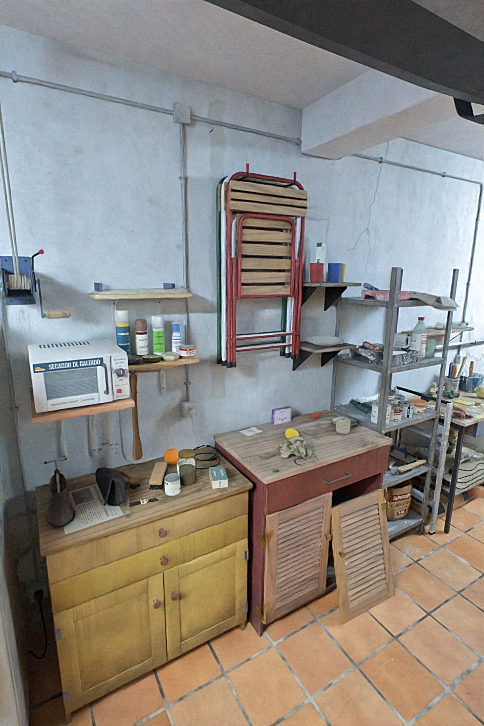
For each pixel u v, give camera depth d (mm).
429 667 1641
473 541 2419
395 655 1691
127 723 1428
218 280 1792
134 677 1512
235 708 1480
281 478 1596
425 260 2590
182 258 1719
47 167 1391
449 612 1909
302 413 2292
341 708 1483
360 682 1578
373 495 1967
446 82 488
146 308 1681
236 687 1555
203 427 1955
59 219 1443
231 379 1984
